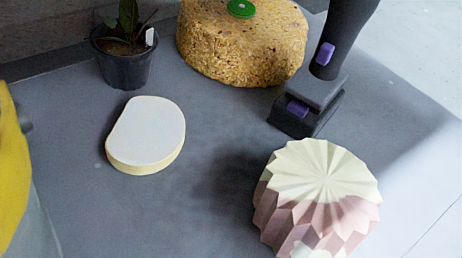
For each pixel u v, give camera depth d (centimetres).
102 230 43.5
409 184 55.5
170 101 56.0
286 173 42.6
